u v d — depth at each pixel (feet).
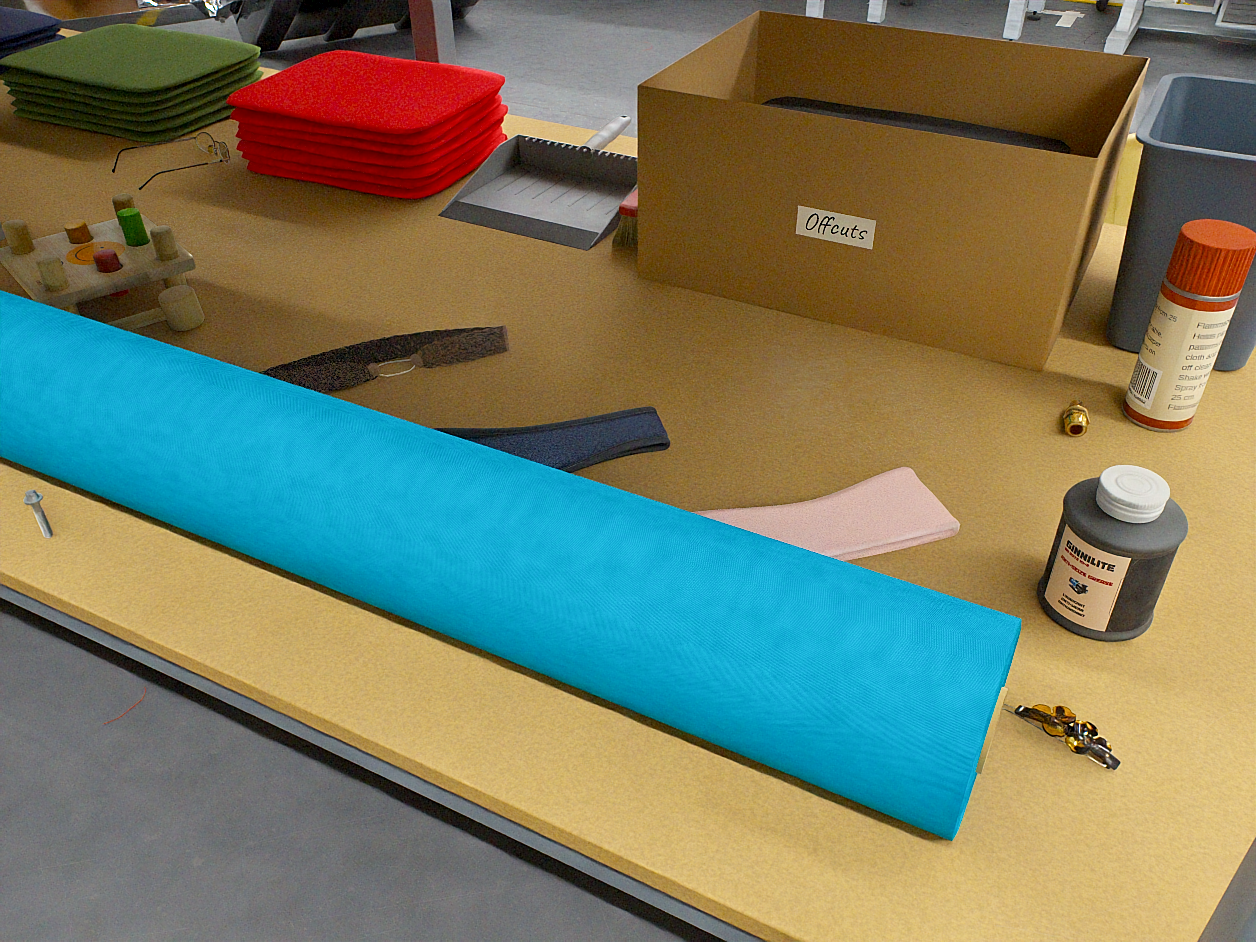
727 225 4.190
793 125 3.850
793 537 3.125
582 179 5.342
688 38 10.076
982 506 3.308
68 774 3.489
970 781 2.126
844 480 3.413
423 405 3.759
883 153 3.753
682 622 2.338
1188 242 3.291
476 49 9.808
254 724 3.645
